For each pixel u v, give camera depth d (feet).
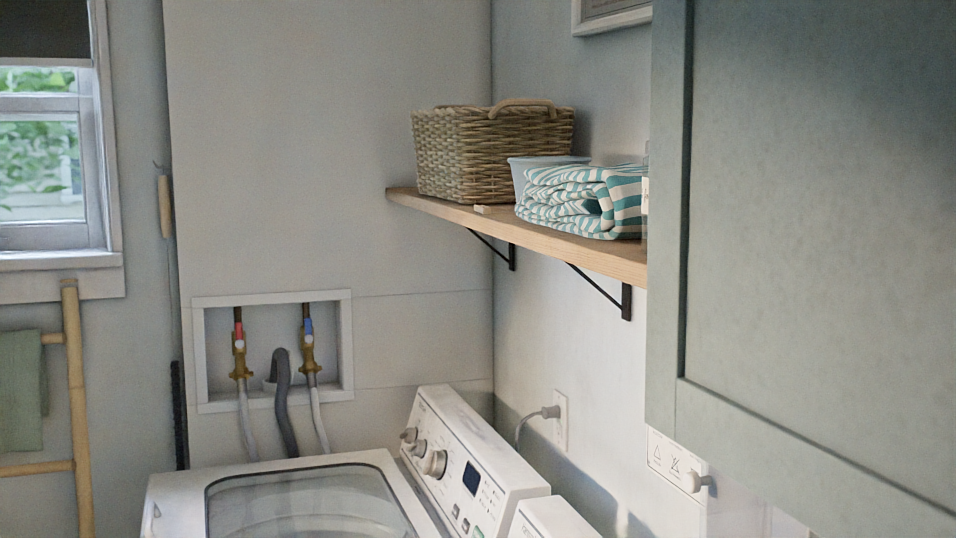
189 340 7.061
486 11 7.352
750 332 2.174
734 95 2.186
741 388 2.223
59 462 6.880
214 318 7.360
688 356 2.457
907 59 1.659
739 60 2.159
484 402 7.824
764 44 2.063
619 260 3.307
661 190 2.502
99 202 7.255
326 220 7.226
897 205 1.701
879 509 1.756
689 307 2.438
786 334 2.041
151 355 7.283
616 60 5.268
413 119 6.371
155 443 7.388
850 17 1.794
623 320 5.358
